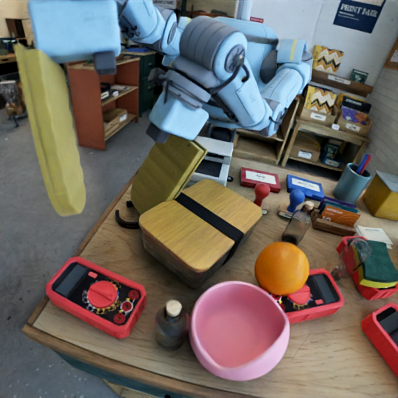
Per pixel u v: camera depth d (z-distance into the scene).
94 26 0.189
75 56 0.205
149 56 2.878
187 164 0.372
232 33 0.252
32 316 0.282
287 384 0.255
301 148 2.443
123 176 2.095
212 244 0.338
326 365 0.275
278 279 0.287
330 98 2.141
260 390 0.249
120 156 2.361
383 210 0.546
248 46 0.742
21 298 1.107
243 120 0.481
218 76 0.289
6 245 1.347
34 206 1.658
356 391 0.250
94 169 2.130
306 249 0.447
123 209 0.475
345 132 2.148
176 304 0.231
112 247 0.398
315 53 2.106
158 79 0.360
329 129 2.159
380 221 0.551
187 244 0.333
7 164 2.041
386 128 1.891
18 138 2.470
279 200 0.564
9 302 1.076
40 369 0.874
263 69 0.802
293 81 0.680
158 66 3.953
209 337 0.291
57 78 0.212
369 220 0.548
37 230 1.486
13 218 1.532
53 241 1.439
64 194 0.209
